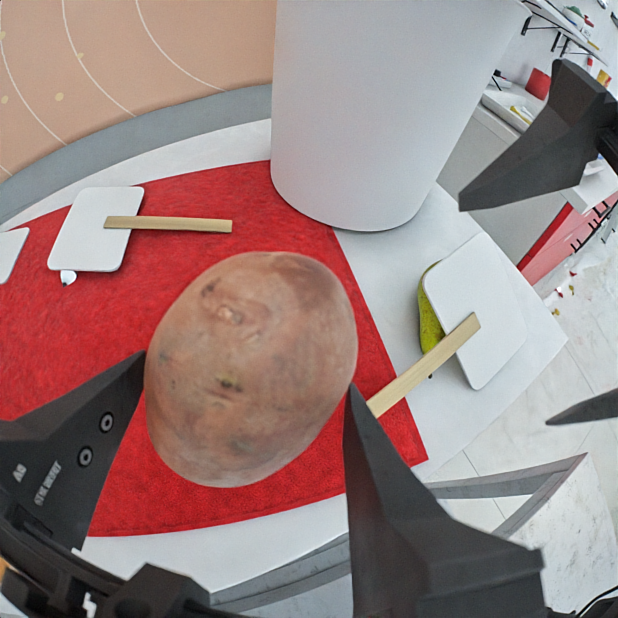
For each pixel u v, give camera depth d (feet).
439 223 1.319
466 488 1.820
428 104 0.722
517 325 0.976
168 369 0.271
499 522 2.758
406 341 1.013
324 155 0.932
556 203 1.665
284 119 0.929
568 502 0.871
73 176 1.580
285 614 1.463
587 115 0.240
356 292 1.065
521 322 0.981
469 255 0.904
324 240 1.163
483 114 1.840
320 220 1.177
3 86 0.672
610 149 0.264
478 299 0.920
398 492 0.224
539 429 3.380
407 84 0.668
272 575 1.855
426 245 1.239
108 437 0.295
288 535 0.691
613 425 3.447
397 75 0.648
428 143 0.857
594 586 0.612
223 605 1.610
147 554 0.597
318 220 1.183
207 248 1.088
